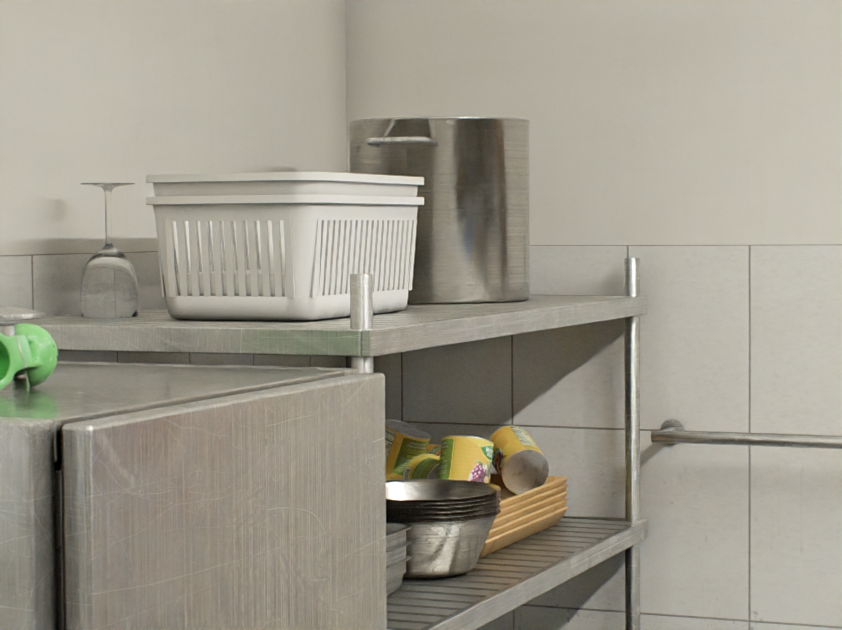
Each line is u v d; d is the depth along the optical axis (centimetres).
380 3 330.4
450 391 328.7
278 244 229.5
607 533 299.6
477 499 258.6
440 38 326.5
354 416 200.6
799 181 304.4
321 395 193.3
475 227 281.0
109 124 263.8
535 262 321.8
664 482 315.0
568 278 319.7
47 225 250.3
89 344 225.8
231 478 176.2
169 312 237.4
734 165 308.3
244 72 299.5
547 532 300.4
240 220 231.0
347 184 236.4
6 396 176.7
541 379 322.3
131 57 268.9
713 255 310.2
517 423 324.3
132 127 269.3
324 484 194.2
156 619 164.1
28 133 246.2
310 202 228.4
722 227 309.5
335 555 196.7
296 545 188.5
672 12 311.0
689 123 310.8
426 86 327.9
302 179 227.2
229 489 175.8
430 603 244.3
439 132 279.4
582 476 320.3
